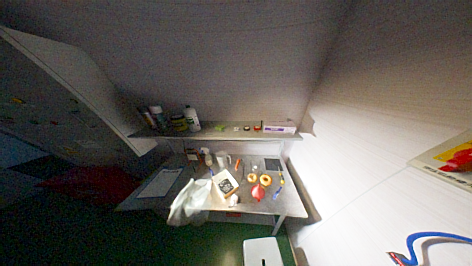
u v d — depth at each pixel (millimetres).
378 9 460
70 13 665
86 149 972
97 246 1233
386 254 417
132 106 936
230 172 967
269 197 763
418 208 344
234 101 849
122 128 878
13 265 1238
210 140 1070
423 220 340
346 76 534
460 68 303
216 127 832
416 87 347
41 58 630
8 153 2176
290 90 778
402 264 369
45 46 643
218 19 601
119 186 1394
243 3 567
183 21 617
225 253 1089
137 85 831
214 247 1125
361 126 459
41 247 1304
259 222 1143
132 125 943
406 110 357
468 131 246
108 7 629
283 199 750
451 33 321
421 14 366
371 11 480
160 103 901
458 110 298
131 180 1400
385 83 403
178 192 816
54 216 1528
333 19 588
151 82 810
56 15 678
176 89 824
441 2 344
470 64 296
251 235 1189
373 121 423
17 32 600
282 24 597
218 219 1174
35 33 734
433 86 325
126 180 1456
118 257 1145
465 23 311
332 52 630
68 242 1297
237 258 1062
